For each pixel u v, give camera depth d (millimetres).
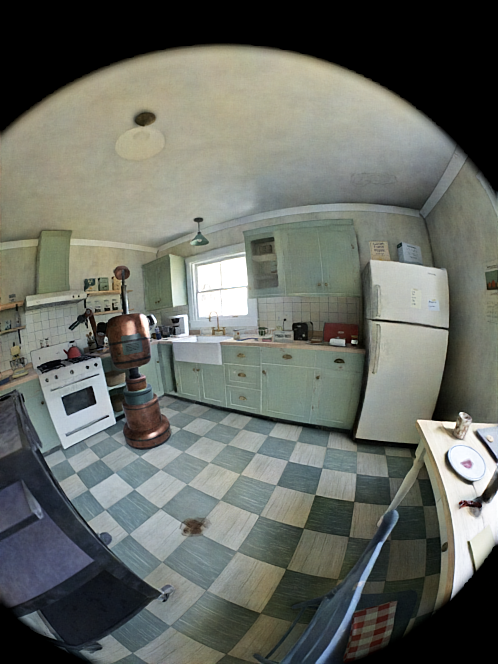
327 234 1548
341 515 919
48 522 346
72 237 1774
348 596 108
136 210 1659
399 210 1145
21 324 1525
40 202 810
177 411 2616
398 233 1294
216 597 525
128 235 2292
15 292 1367
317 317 2148
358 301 1834
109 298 2588
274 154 903
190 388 2684
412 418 1195
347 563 573
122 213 1639
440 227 750
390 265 1044
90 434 1912
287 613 380
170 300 2845
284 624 315
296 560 697
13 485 199
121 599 356
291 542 824
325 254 1627
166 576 637
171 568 693
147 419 1795
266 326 2524
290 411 1998
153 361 2735
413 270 937
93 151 567
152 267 2879
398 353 1191
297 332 1957
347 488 1125
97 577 433
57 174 608
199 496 1260
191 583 608
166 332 3095
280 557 738
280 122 527
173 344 2593
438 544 310
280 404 2041
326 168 954
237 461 1625
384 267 1078
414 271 935
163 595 467
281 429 2043
